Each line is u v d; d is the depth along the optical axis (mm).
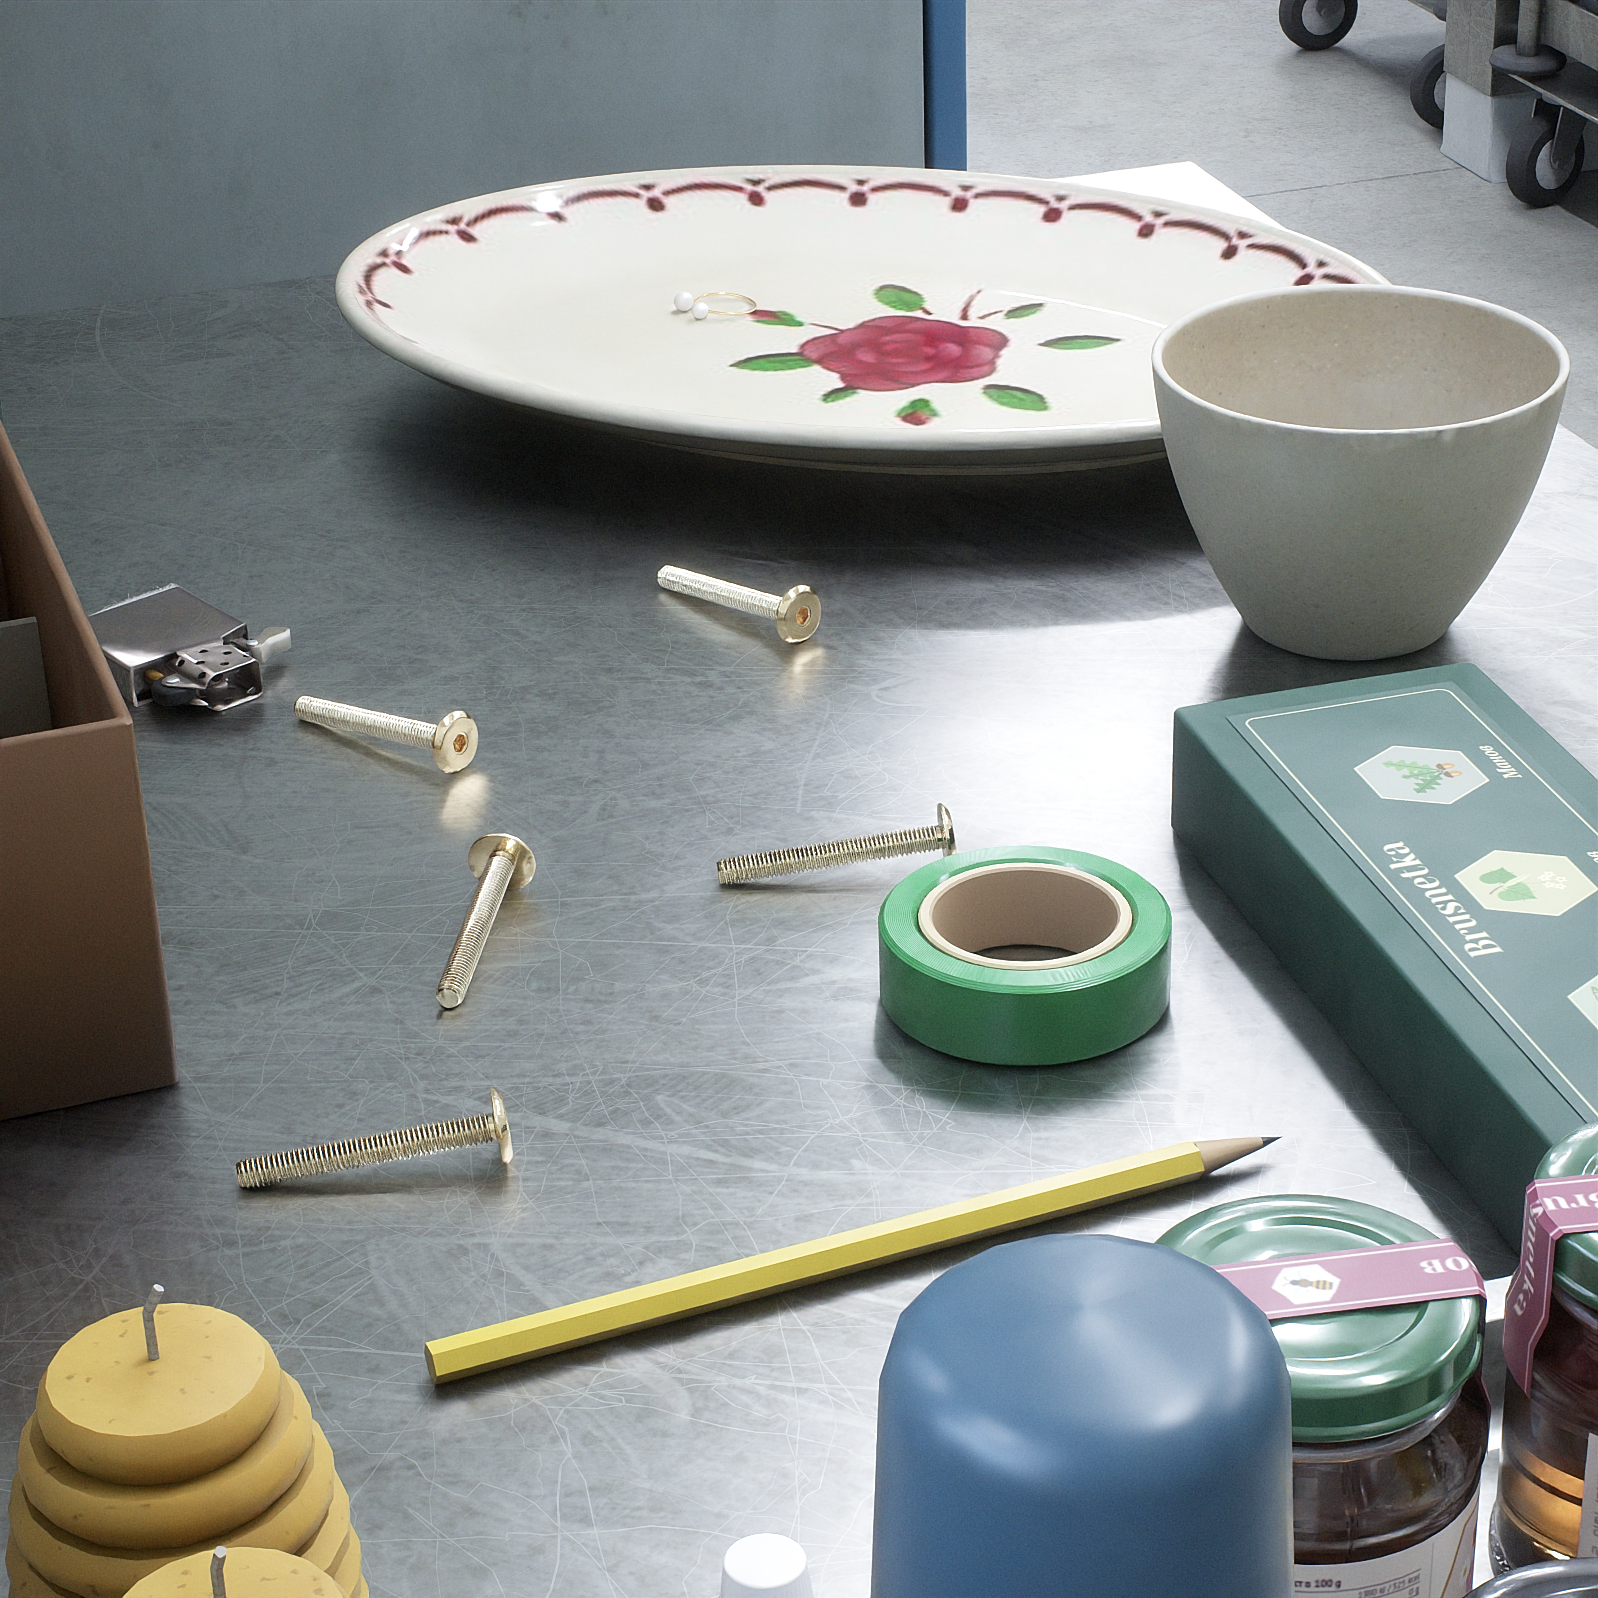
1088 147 4034
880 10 1285
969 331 1048
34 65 1200
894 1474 241
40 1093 697
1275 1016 718
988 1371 237
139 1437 507
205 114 1225
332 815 808
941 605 899
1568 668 856
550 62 1255
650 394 1010
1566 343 3438
